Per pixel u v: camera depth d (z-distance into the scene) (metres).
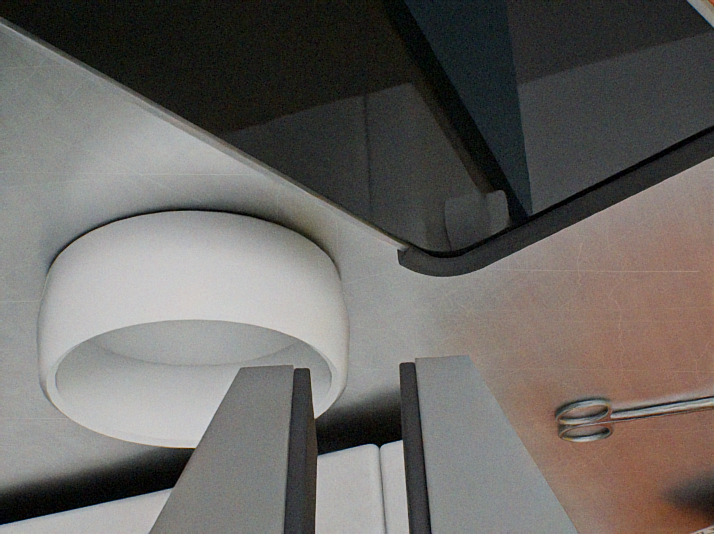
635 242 0.463
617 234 0.457
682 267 0.482
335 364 0.439
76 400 0.468
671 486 0.705
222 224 0.421
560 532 0.114
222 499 0.122
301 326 0.418
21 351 0.508
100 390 0.486
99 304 0.409
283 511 0.121
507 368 0.551
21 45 0.347
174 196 0.417
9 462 0.610
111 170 0.402
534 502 0.119
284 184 0.356
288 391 0.140
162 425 0.496
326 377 0.472
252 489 0.124
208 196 0.419
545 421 0.607
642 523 0.760
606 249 0.466
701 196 0.438
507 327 0.517
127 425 0.487
